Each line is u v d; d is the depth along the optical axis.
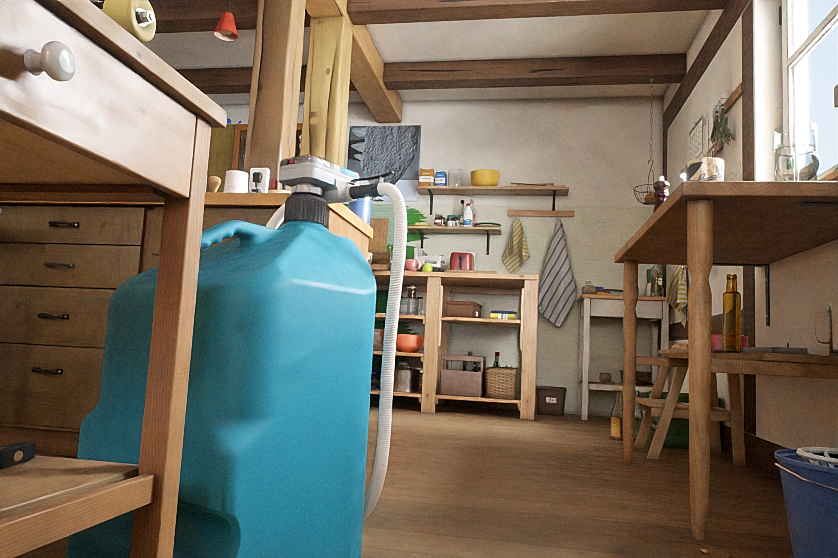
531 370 4.033
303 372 1.053
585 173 4.726
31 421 2.076
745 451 2.727
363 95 4.515
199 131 0.866
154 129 0.762
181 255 0.840
